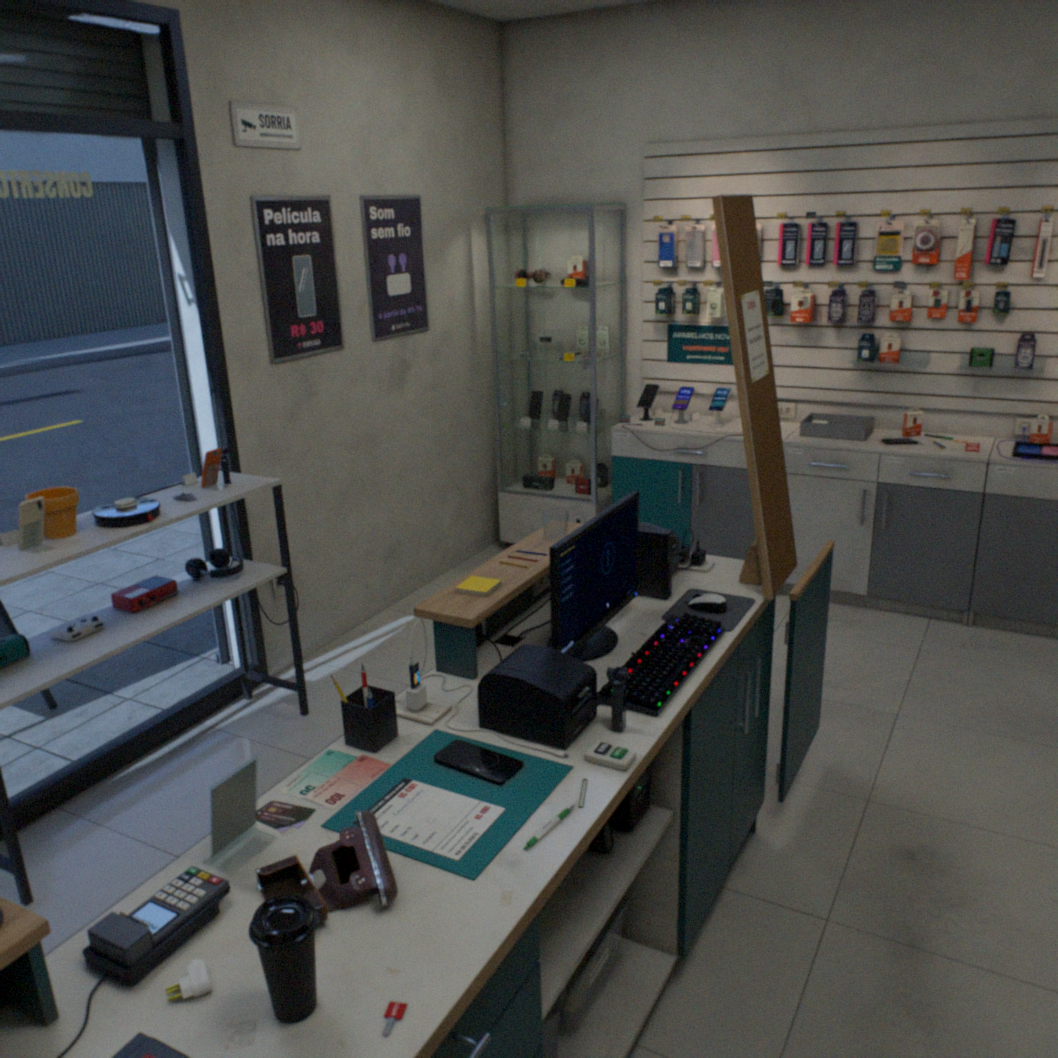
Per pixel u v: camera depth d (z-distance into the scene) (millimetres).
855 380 4521
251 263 3577
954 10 3909
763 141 4398
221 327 3489
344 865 1438
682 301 4737
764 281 4417
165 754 3429
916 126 4099
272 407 3772
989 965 2375
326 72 3795
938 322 4273
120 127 3017
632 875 1965
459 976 1247
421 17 4279
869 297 4331
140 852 2901
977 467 4002
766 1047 2165
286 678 3963
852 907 2583
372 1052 1138
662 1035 2204
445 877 1433
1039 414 4145
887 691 3704
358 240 4098
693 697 1956
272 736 3525
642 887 2277
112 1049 1154
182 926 1311
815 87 4242
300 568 4043
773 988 2326
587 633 2074
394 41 4136
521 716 1779
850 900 2609
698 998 2304
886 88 4110
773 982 2344
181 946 1314
